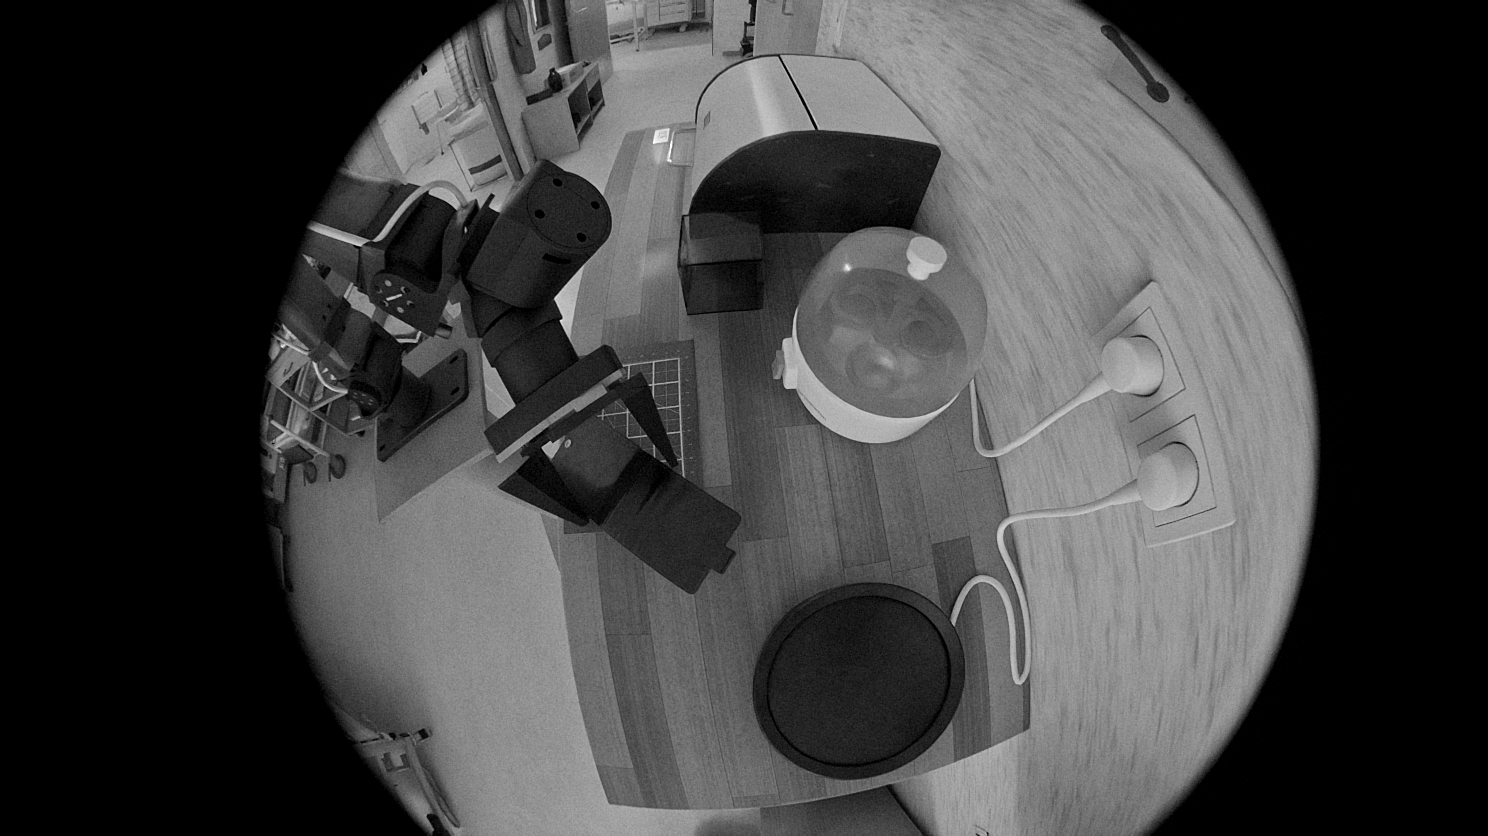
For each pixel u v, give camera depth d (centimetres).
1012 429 34.6
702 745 27.0
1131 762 13.7
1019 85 19.3
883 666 29.1
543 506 24.9
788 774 26.6
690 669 29.3
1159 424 16.7
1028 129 21.3
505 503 112.2
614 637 29.4
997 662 31.0
